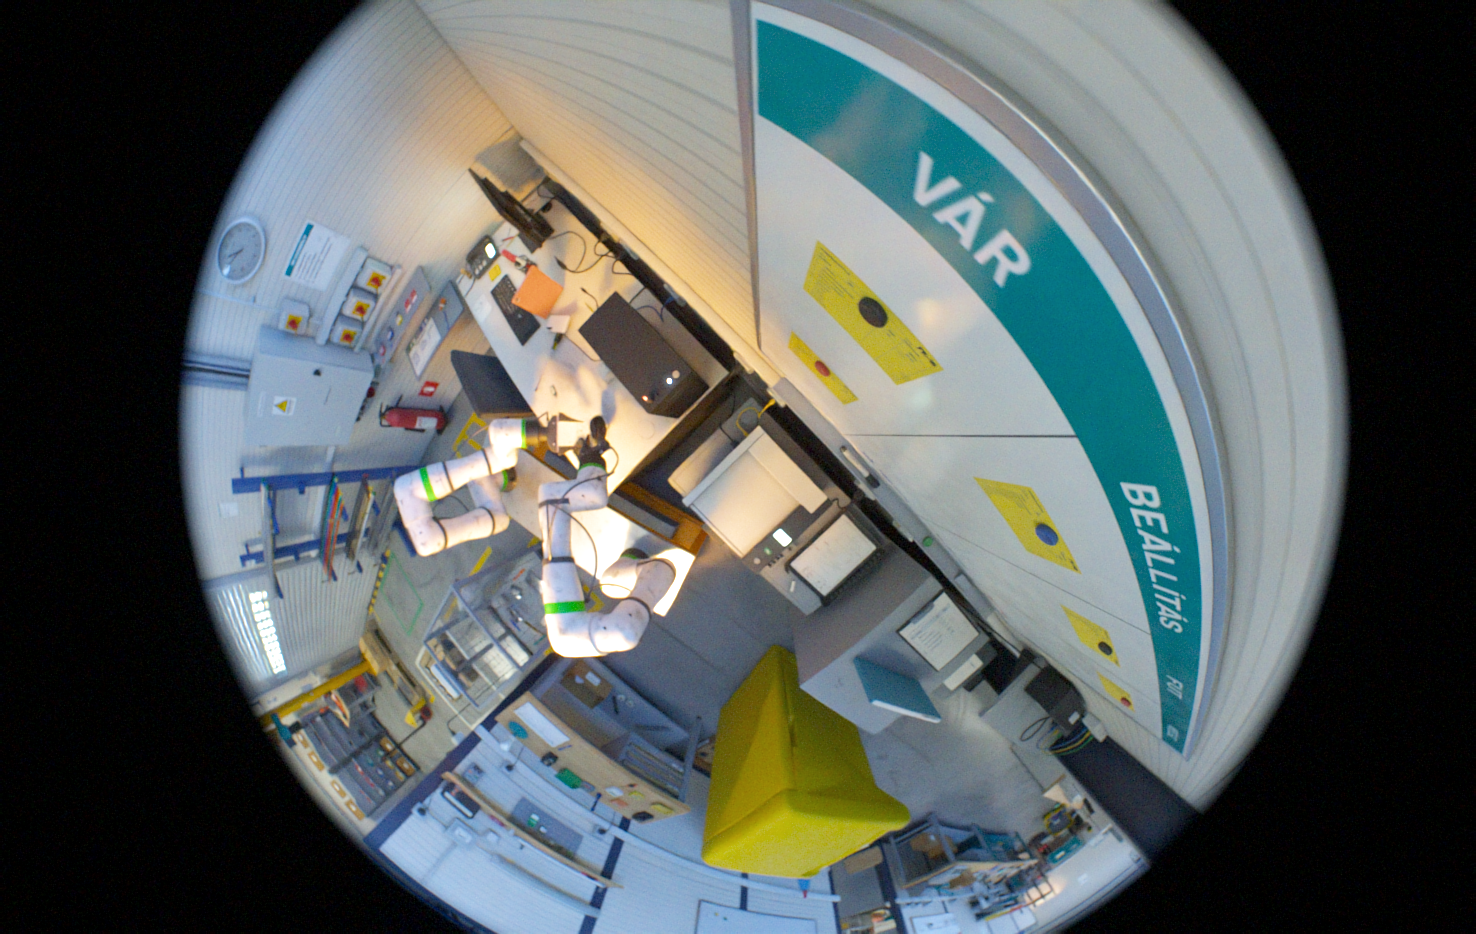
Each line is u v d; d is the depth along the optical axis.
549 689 1.726
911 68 0.078
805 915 0.734
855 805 0.838
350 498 1.396
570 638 0.719
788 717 1.360
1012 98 0.062
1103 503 0.165
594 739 1.626
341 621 1.503
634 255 1.172
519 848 0.500
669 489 2.071
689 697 2.034
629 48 0.173
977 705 2.023
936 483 0.496
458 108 0.660
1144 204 0.054
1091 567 0.222
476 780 0.710
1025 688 0.751
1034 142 0.068
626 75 0.219
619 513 1.390
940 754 2.008
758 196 0.261
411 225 0.914
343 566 1.441
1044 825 1.899
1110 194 0.062
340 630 1.493
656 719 1.831
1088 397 0.133
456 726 1.994
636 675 2.037
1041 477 0.226
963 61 0.063
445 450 2.076
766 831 0.740
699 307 1.035
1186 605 0.100
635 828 1.109
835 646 1.083
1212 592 0.072
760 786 0.983
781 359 0.747
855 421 0.638
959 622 1.009
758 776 1.056
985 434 0.266
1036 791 1.957
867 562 1.328
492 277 1.350
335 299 0.692
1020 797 1.959
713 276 0.697
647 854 0.942
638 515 1.748
